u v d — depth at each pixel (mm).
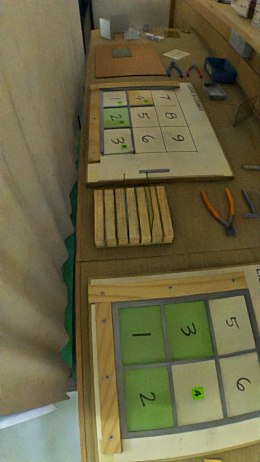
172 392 418
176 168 697
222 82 990
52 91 634
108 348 455
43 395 429
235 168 727
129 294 509
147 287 516
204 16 1165
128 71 1022
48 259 566
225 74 957
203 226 624
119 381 429
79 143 1759
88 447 385
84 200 664
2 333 345
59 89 674
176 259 580
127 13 1687
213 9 647
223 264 573
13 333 390
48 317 517
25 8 404
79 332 498
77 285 549
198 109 850
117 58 1098
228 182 698
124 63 1066
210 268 549
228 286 515
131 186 688
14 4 349
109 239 567
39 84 517
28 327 432
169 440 379
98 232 576
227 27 951
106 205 614
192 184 692
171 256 584
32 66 468
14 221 400
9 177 388
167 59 1108
